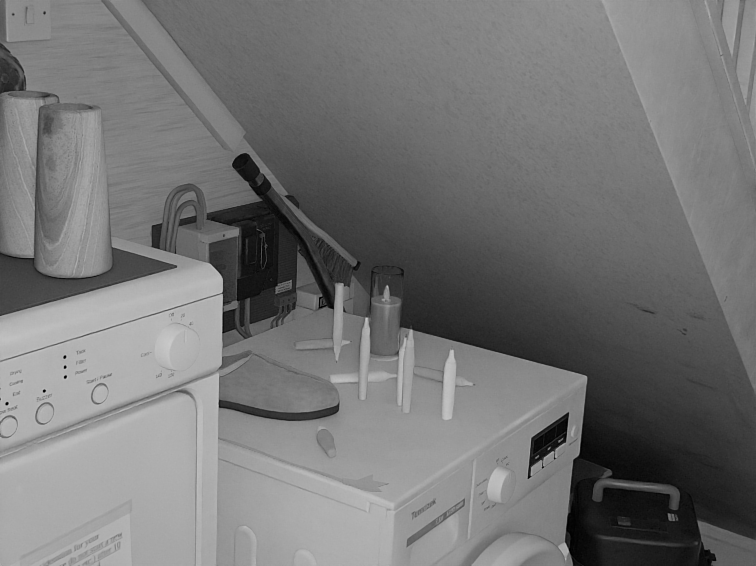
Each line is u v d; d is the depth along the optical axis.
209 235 2.312
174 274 1.555
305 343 2.125
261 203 2.537
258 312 2.602
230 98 2.361
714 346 2.282
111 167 2.240
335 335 2.068
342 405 1.917
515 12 1.675
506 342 2.785
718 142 1.962
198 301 1.568
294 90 2.201
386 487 1.657
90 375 1.446
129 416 1.515
